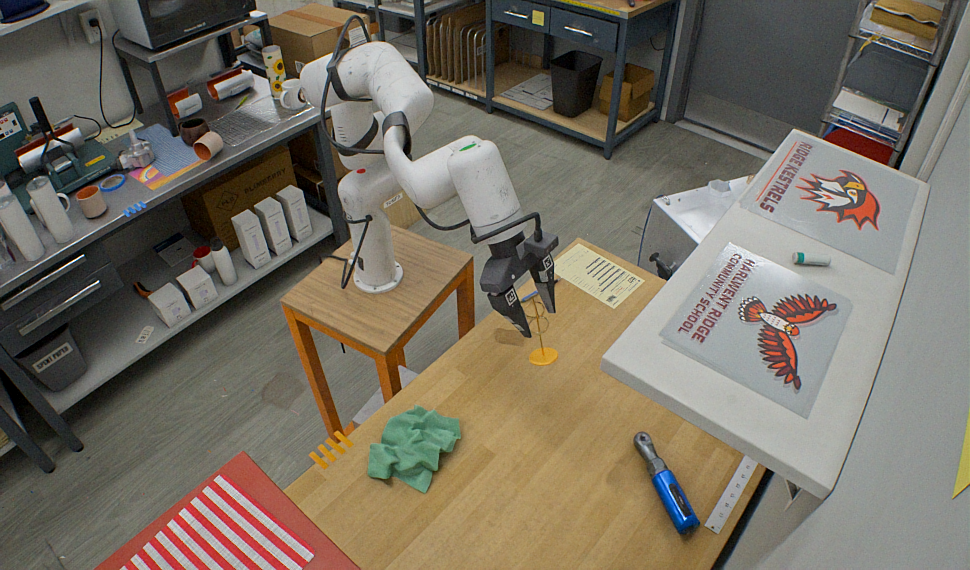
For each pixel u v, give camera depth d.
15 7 1.576
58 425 1.854
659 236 1.698
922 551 0.219
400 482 1.073
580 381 1.242
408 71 0.910
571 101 3.446
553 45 4.042
